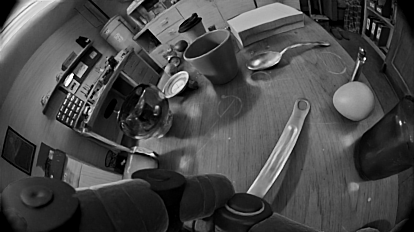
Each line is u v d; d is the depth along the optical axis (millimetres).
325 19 763
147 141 336
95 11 1347
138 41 1753
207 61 222
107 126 1804
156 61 2105
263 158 179
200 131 261
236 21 325
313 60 198
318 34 213
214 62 225
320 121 153
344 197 86
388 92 320
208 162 221
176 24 1480
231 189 51
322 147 137
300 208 118
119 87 1881
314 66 192
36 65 558
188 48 265
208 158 225
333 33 851
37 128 661
